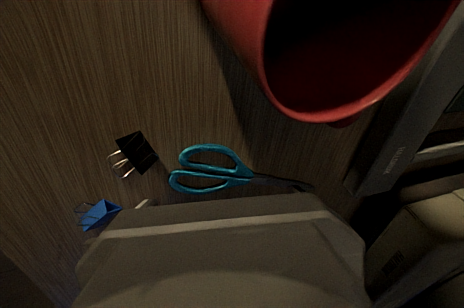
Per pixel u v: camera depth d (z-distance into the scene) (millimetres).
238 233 104
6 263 1411
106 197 254
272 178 304
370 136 297
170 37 178
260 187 315
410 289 409
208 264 87
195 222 111
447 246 311
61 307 361
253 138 260
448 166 411
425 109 259
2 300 1606
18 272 1487
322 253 87
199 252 94
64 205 245
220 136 246
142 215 123
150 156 229
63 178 225
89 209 257
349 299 72
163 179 260
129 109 202
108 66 178
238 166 272
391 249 374
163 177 258
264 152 277
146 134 221
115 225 115
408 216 342
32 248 269
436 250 312
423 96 245
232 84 214
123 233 110
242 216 112
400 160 307
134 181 251
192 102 214
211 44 189
